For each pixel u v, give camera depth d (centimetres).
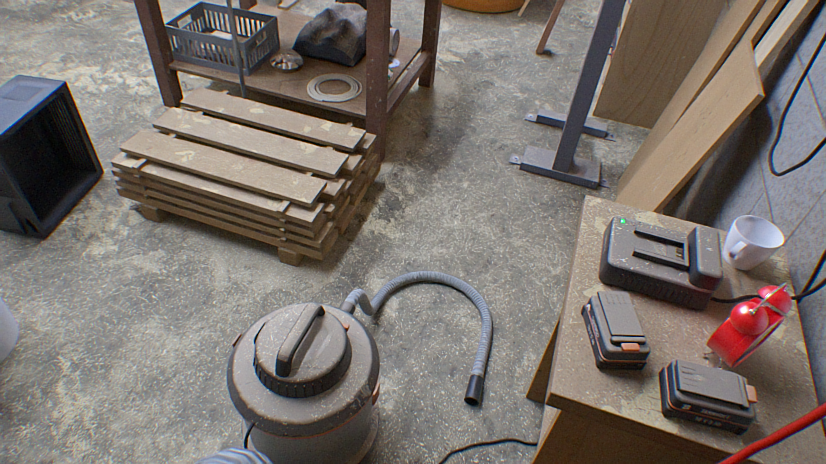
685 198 201.3
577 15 371.3
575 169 238.4
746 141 156.3
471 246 206.8
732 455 71.0
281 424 113.7
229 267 191.3
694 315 95.1
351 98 234.0
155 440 146.5
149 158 189.0
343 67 253.8
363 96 236.8
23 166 201.5
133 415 151.0
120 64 284.3
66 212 202.5
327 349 117.9
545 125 270.4
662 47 247.5
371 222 212.3
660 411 81.5
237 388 118.2
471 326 180.3
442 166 241.0
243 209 184.3
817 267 93.6
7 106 178.9
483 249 206.1
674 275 94.5
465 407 159.4
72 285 181.1
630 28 246.7
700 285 92.4
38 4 327.5
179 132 200.1
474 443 151.3
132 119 250.3
